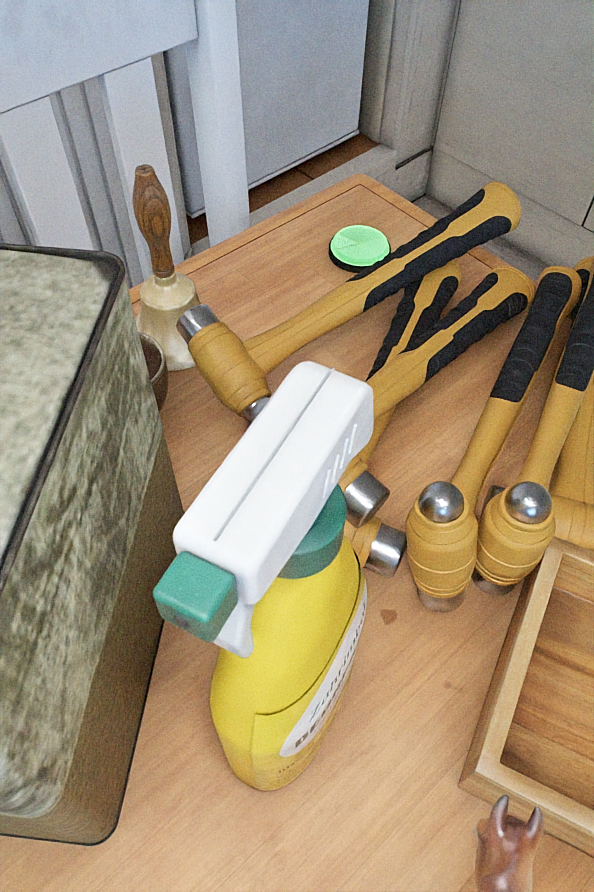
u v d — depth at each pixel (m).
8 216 1.018
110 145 1.065
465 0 1.558
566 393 0.455
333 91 1.589
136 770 0.381
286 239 0.663
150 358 0.526
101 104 1.012
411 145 1.802
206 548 0.161
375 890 0.350
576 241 1.701
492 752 0.342
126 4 0.527
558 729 0.388
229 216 0.725
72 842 0.357
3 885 0.348
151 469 0.371
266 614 0.239
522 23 1.490
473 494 0.412
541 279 0.554
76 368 0.260
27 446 0.235
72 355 0.262
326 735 0.387
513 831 0.237
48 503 0.238
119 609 0.335
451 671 0.417
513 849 0.232
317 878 0.352
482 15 1.548
